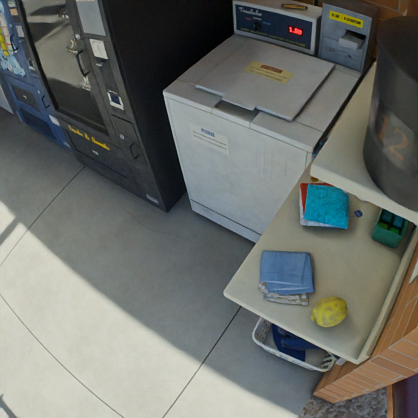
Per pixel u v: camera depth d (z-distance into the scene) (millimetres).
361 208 1103
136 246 2064
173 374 1630
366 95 469
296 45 1574
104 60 1314
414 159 300
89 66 1406
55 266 1983
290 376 1616
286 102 1342
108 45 1225
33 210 2232
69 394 1514
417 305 591
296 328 893
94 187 2332
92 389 1551
